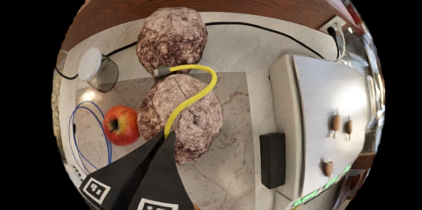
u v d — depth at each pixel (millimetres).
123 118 187
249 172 263
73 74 226
